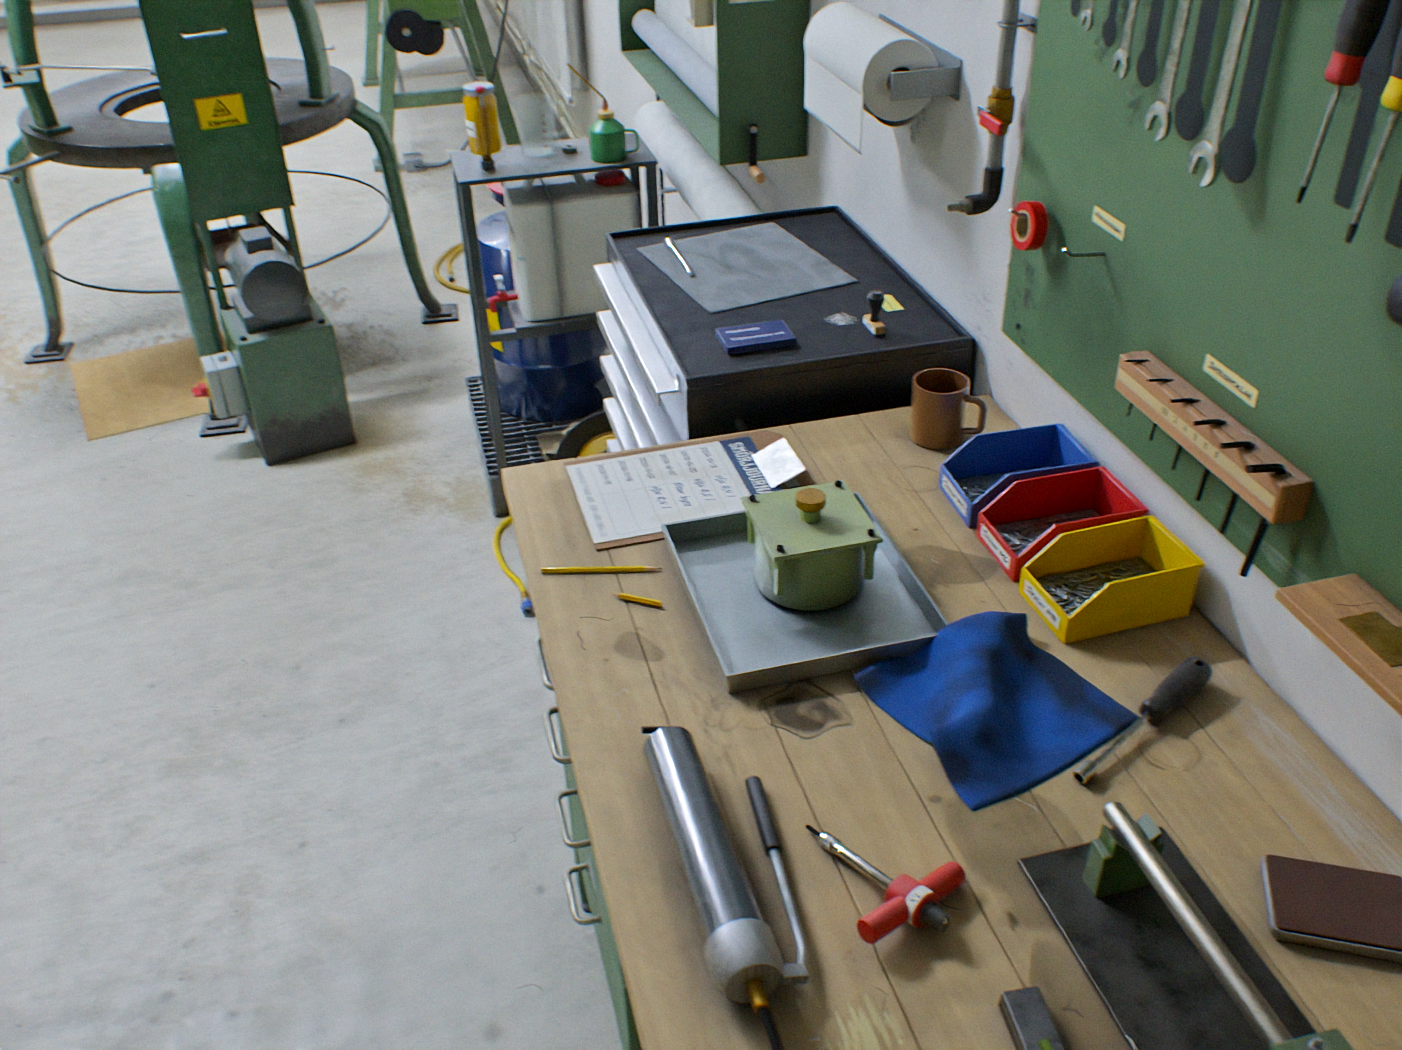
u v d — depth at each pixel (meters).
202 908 2.268
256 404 3.448
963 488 1.683
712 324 2.020
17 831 2.433
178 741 2.632
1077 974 1.068
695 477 1.740
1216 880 1.146
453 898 2.273
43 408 3.882
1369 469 1.139
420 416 3.778
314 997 2.108
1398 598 1.130
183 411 3.836
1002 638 1.385
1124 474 1.595
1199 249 1.329
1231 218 1.270
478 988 2.114
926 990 1.058
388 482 3.469
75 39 8.080
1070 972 1.069
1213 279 1.314
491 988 2.114
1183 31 1.247
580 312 3.070
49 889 2.313
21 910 2.274
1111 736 1.302
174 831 2.423
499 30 7.962
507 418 3.510
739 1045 1.020
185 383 3.991
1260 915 1.113
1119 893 1.129
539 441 3.390
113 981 2.143
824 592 1.468
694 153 3.029
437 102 5.629
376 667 2.815
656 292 2.131
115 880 2.327
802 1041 1.022
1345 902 1.102
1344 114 1.098
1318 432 1.197
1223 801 1.226
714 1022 1.038
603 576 1.560
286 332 3.402
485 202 5.327
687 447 1.808
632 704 1.364
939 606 1.493
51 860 2.370
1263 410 1.270
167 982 2.139
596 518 1.661
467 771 2.538
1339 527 1.190
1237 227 1.263
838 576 1.462
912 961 1.083
